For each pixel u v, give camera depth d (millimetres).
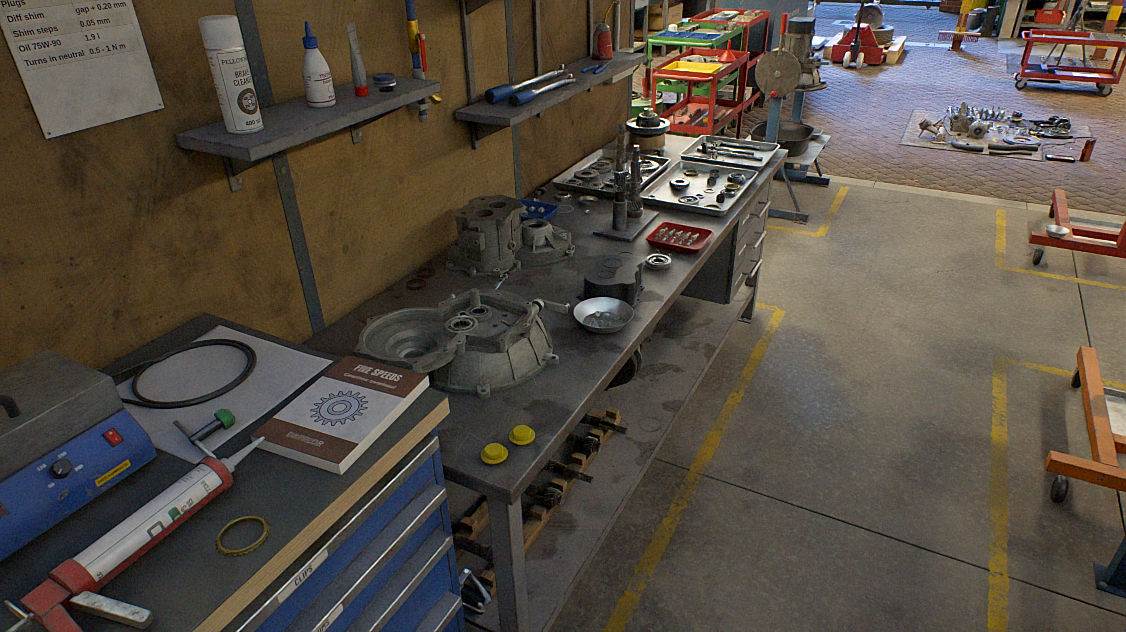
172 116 1306
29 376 1014
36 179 1130
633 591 2023
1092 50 8453
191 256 1406
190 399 1191
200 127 1354
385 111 1515
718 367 2968
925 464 2444
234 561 905
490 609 1775
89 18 1142
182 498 942
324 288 1750
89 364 1273
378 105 1492
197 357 1313
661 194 2516
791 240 4032
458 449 1376
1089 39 6679
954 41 8514
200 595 862
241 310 1543
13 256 1126
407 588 1230
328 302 1774
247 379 1249
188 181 1363
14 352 1159
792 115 4649
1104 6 10120
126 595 864
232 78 1258
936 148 5383
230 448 1093
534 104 2081
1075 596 1979
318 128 1363
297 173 1594
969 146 5294
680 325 2924
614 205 2192
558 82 2230
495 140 2277
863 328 3209
